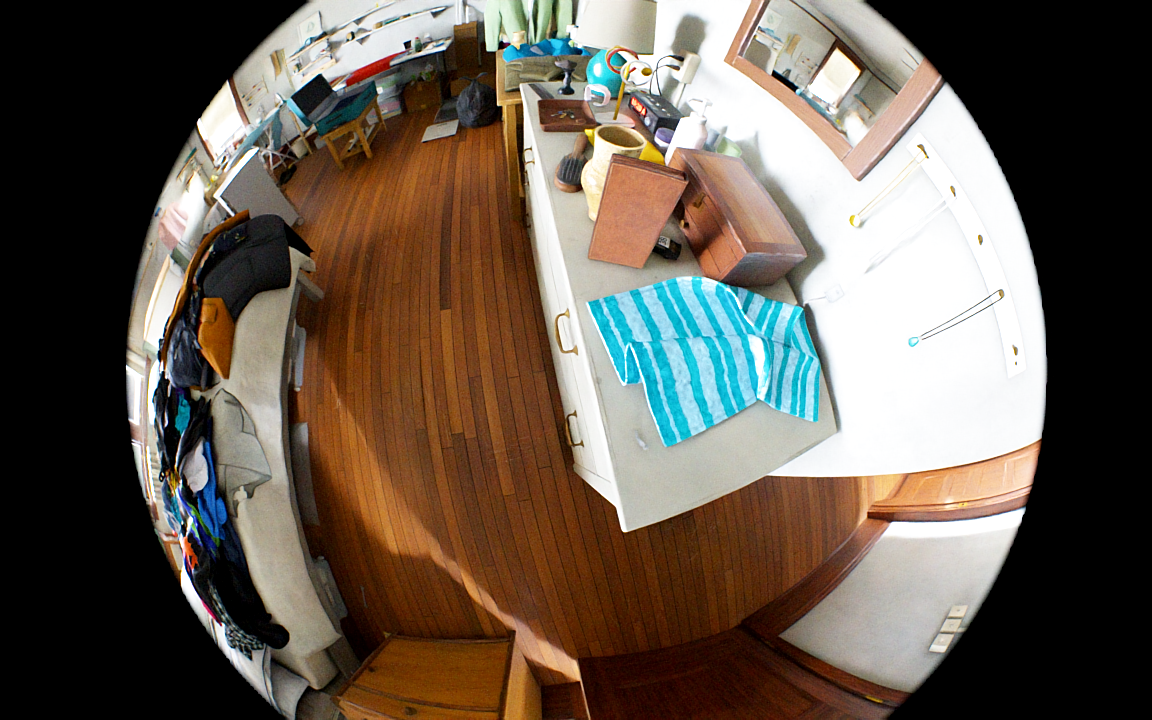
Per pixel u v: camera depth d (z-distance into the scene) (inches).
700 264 18.40
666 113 21.51
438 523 40.38
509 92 29.93
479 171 61.43
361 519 37.62
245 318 21.54
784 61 9.45
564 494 44.85
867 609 21.08
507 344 50.26
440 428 44.81
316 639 14.51
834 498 50.61
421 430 44.18
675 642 38.35
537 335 51.43
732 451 15.41
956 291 5.69
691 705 19.49
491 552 40.45
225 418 16.23
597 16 13.06
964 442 5.45
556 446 46.81
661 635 38.75
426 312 49.75
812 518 48.60
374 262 51.02
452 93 64.28
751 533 46.41
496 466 44.62
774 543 46.20
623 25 13.70
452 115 66.29
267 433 24.34
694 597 41.73
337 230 52.03
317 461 38.52
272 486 22.16
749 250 13.90
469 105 56.86
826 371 18.70
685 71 19.93
